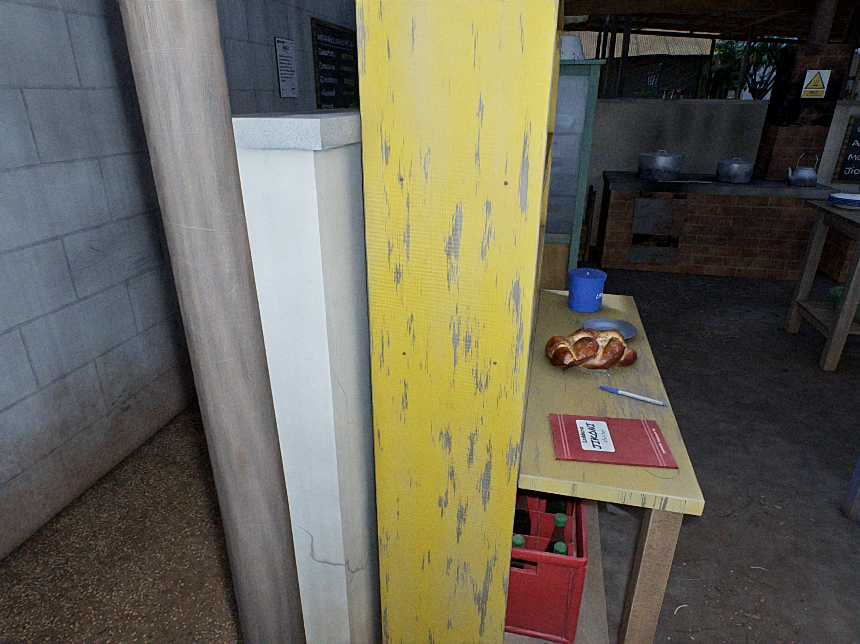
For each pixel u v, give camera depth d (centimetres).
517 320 82.4
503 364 85.8
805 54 406.9
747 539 179.9
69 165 181.8
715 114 465.7
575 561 115.3
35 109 168.2
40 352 177.6
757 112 458.3
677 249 443.1
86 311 194.1
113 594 159.7
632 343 142.7
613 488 90.0
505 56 69.0
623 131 486.8
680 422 244.2
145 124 52.7
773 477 209.2
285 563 77.4
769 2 432.4
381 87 73.9
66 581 163.9
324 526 91.7
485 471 94.5
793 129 426.8
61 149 178.3
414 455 96.7
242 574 75.6
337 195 76.0
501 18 67.5
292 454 87.1
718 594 160.0
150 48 48.8
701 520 187.9
